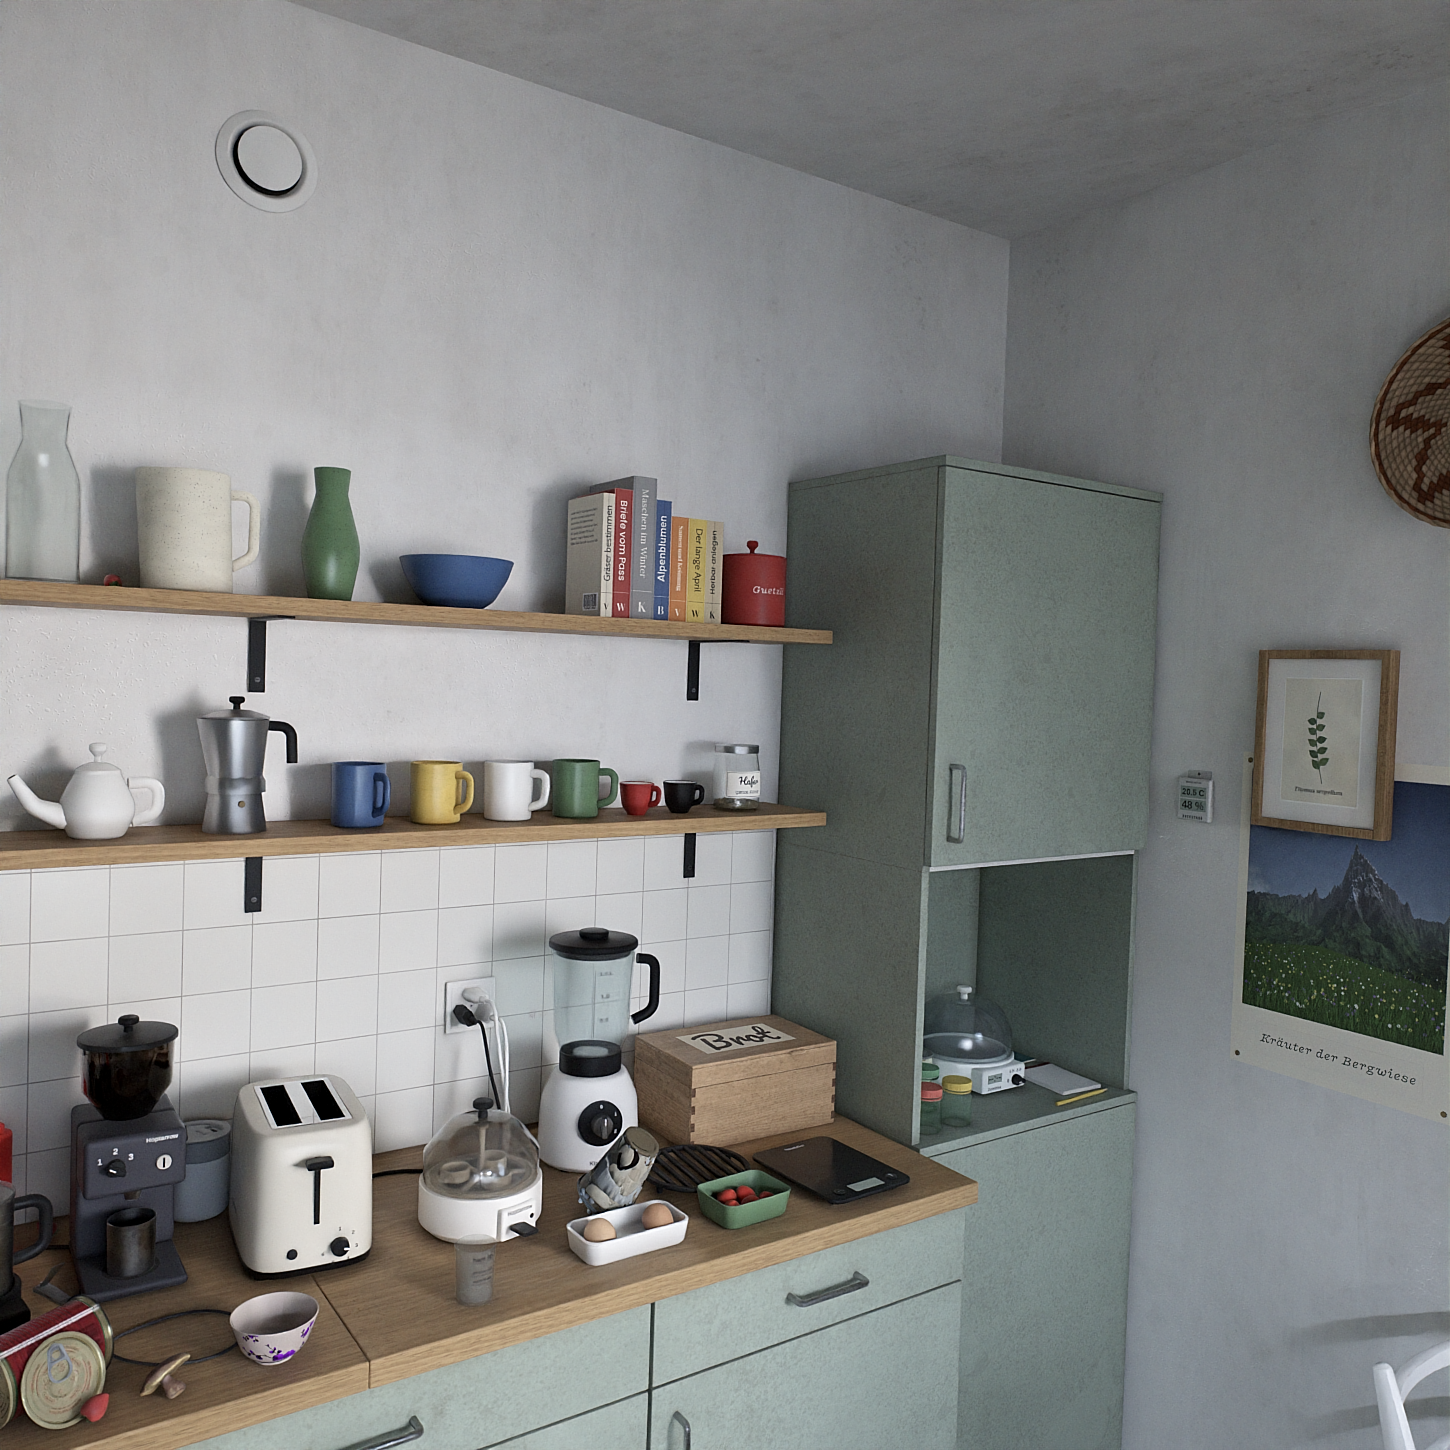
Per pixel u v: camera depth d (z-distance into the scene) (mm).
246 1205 1607
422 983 2054
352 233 1943
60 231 1713
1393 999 2054
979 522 2137
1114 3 1804
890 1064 2184
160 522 1677
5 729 1702
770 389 2418
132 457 1777
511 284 2099
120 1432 1274
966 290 2709
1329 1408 2139
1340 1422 2123
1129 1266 2485
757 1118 2139
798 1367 1821
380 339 1975
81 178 1725
